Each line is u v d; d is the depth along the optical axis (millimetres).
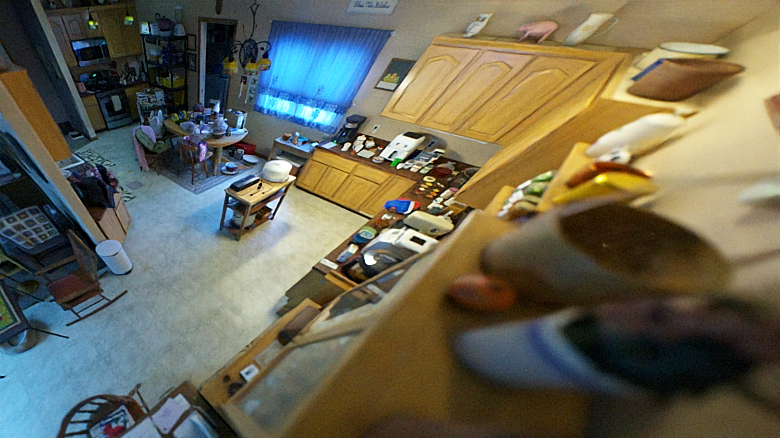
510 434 254
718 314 247
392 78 2658
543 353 360
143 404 1923
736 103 871
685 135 923
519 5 1885
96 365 2275
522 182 1455
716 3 1453
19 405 2076
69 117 5373
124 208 3091
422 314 541
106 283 2874
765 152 622
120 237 3039
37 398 2107
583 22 1759
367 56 2627
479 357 441
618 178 777
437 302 559
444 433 298
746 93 879
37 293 2802
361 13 2505
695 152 805
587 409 421
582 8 1729
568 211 493
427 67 2252
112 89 4972
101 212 2407
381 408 428
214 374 2040
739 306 250
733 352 256
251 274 2918
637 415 386
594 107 1135
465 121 2321
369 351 491
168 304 2677
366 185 3134
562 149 1275
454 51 2083
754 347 224
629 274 523
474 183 1624
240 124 3895
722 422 325
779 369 251
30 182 3218
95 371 2241
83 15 4091
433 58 2196
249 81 3833
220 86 5422
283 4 2906
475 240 681
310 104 3345
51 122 1963
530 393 438
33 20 3614
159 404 1453
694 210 625
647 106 1047
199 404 1449
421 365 472
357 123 2953
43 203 3567
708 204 611
